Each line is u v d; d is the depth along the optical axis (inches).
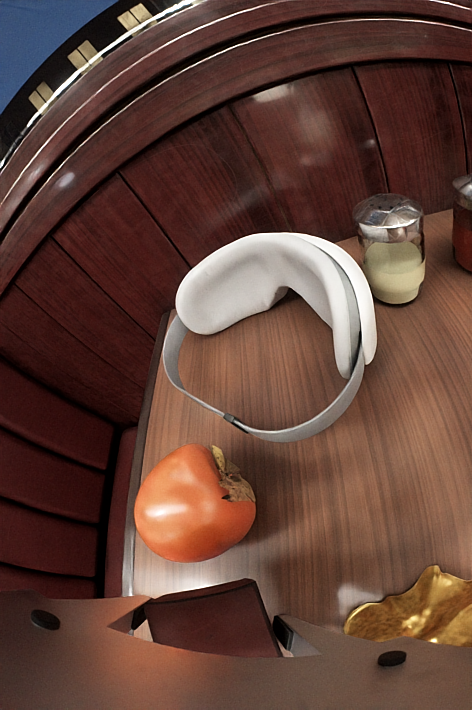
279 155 8.60
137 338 17.23
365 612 3.38
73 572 15.28
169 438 9.66
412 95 5.28
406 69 4.32
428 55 3.17
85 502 20.63
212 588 3.76
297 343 9.44
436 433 5.34
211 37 4.30
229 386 9.80
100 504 22.07
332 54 4.58
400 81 4.92
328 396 7.67
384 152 7.85
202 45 4.58
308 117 7.16
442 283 7.58
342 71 5.25
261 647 2.17
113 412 26.59
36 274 12.36
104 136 7.15
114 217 10.47
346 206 10.24
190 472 5.22
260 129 7.72
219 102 6.63
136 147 7.81
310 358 8.80
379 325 8.13
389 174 8.64
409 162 7.94
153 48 5.03
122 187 9.35
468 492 3.98
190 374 11.20
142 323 16.13
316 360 8.63
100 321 15.81
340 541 5.04
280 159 8.73
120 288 13.85
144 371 20.33
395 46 3.46
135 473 9.35
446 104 4.97
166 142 8.00
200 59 5.33
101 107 6.10
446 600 2.31
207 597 2.87
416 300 7.85
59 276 12.73
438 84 4.30
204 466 5.47
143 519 4.88
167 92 6.11
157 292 14.24
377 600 3.56
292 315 10.38
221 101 6.60
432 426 5.50
